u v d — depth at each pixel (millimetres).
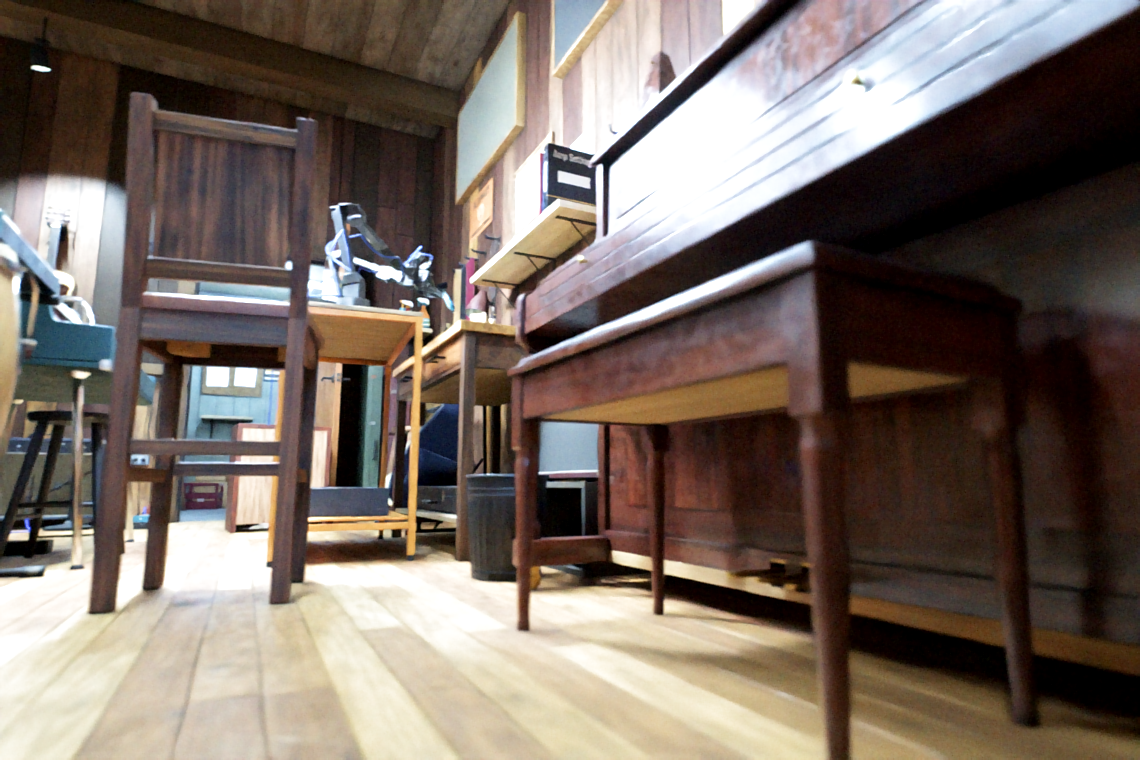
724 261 1151
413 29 4373
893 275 664
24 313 2056
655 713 757
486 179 4319
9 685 869
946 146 757
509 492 1790
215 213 1500
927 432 947
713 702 794
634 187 1755
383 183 5507
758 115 1324
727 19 2113
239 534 3456
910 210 935
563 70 3225
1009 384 756
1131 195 746
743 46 1408
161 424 1707
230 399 7730
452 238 4994
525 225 3568
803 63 1222
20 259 1695
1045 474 804
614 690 841
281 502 1472
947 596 895
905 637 1126
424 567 2077
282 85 4624
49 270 1922
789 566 1156
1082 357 776
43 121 4468
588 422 1305
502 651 1037
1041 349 817
